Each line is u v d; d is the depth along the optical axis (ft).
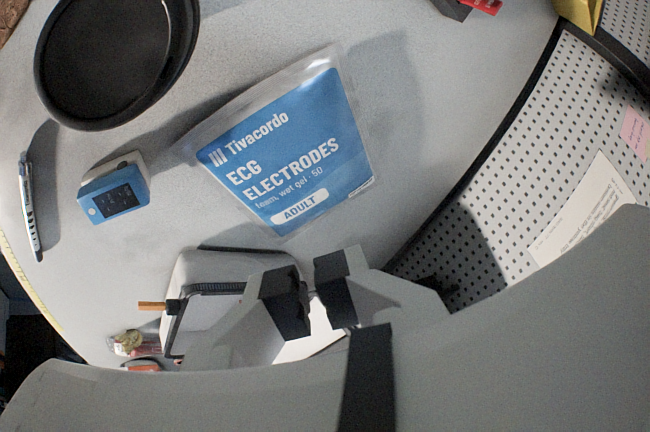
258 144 0.656
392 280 0.191
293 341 1.297
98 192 0.480
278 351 0.236
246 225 0.977
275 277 0.253
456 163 1.274
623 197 0.584
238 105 0.580
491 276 1.368
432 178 1.280
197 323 1.331
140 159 0.564
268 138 0.655
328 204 0.970
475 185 1.472
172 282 0.915
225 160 0.656
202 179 0.742
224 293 0.860
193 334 1.375
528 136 1.131
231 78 0.555
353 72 0.671
